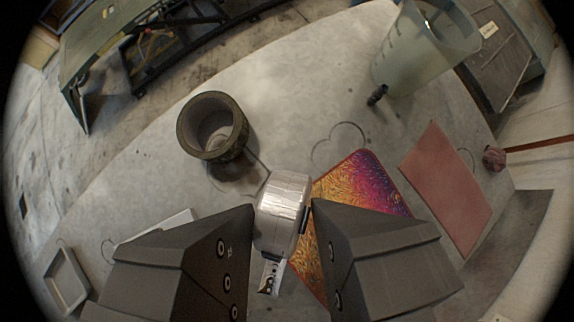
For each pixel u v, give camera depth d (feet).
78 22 2.317
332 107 1.013
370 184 0.968
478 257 0.888
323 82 1.029
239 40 4.237
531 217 0.718
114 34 2.278
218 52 4.180
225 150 0.795
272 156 0.972
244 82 1.012
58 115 3.816
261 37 4.265
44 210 3.416
